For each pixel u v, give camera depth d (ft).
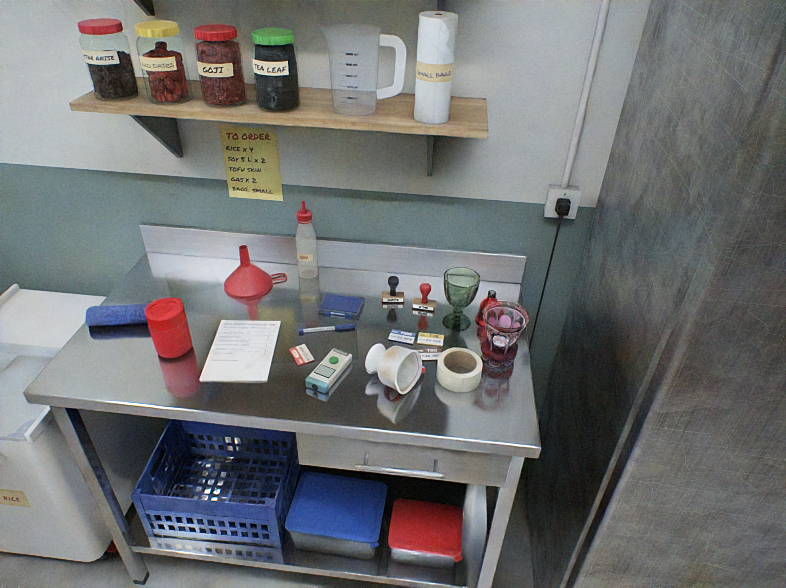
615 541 3.879
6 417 5.329
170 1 4.213
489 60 4.204
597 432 4.063
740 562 3.858
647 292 3.346
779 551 3.737
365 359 4.355
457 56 4.212
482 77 4.280
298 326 4.653
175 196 5.194
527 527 6.346
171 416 3.953
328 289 5.082
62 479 4.843
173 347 4.220
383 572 5.223
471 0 3.985
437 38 3.533
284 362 4.304
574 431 4.679
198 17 4.257
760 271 2.553
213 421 3.934
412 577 5.193
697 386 2.989
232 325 4.620
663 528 3.734
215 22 4.264
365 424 3.836
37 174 5.222
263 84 3.858
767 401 2.995
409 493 5.902
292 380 4.153
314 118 3.885
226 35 3.762
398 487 5.956
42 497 4.901
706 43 2.857
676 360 2.912
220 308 4.818
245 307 4.838
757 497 3.449
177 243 5.405
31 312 5.631
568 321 5.220
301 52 4.321
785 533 3.621
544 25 4.026
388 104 4.170
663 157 3.287
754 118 2.373
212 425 5.889
